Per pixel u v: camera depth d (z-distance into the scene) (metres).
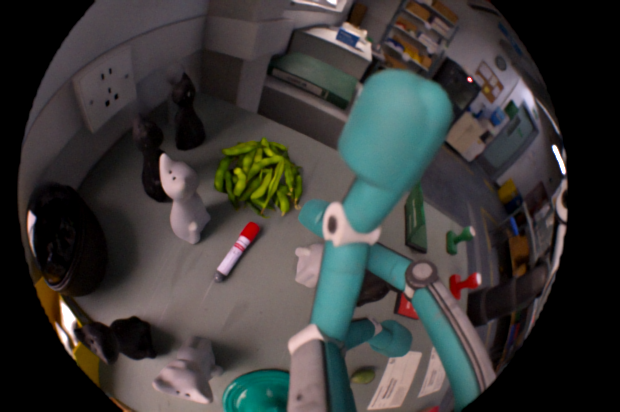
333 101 0.625
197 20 0.245
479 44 1.466
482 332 1.018
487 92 2.014
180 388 0.061
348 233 0.051
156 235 0.200
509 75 1.403
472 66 1.880
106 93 0.145
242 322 0.181
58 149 0.112
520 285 0.215
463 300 0.269
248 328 0.179
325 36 0.813
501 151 2.693
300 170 0.318
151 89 0.280
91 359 0.057
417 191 0.284
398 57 2.495
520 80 1.220
